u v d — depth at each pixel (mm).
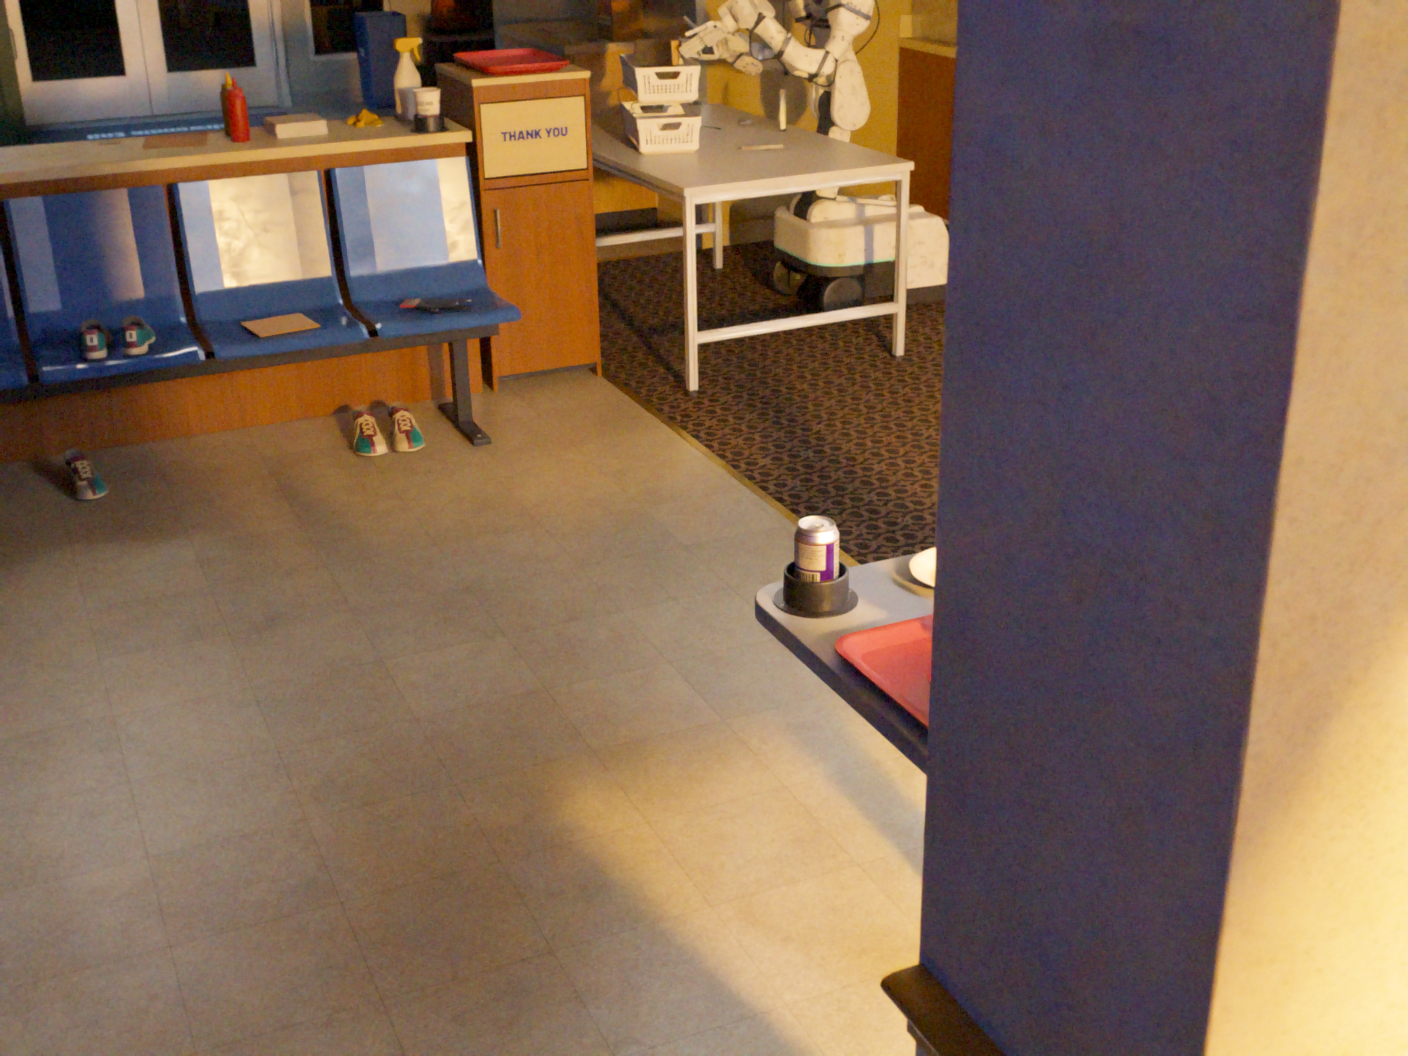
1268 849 1121
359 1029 2740
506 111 5469
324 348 5155
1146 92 1050
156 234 5057
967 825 1428
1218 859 1118
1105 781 1225
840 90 6313
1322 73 913
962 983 1487
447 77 5648
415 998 2811
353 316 5514
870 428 5396
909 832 3247
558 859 3181
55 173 4968
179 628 4124
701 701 3742
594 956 2907
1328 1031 1223
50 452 5263
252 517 4780
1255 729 1073
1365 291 977
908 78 7712
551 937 2959
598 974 2862
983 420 1292
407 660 3948
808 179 5621
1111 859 1235
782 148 6057
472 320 5124
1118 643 1180
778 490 4910
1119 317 1114
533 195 5604
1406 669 1114
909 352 6154
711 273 7269
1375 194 954
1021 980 1389
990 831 1393
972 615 1359
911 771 3455
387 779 3457
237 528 4706
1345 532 1043
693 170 5702
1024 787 1331
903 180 5802
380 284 5339
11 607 4250
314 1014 2777
